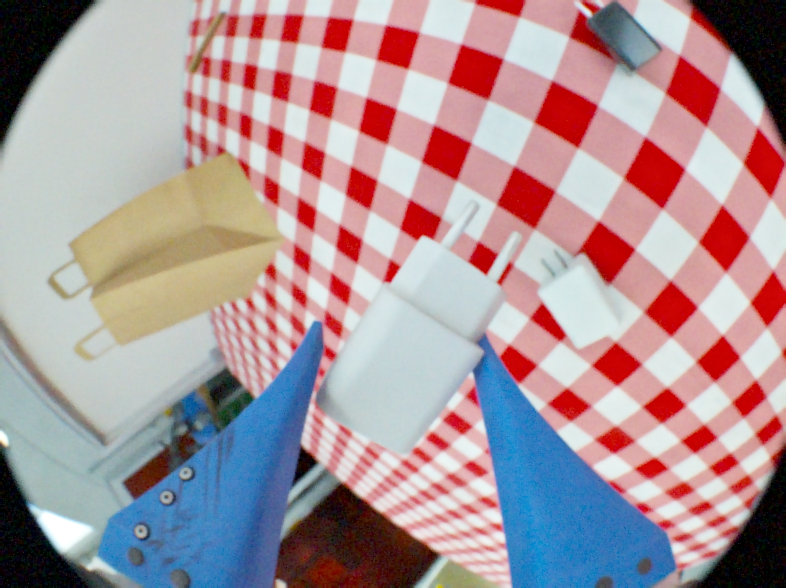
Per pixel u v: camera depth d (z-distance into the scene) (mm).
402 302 94
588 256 216
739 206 118
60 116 249
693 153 130
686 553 233
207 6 301
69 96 242
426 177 270
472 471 447
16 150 191
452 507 556
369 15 211
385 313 95
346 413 97
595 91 155
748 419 148
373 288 379
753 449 143
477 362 101
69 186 345
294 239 429
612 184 181
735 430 162
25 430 872
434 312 100
